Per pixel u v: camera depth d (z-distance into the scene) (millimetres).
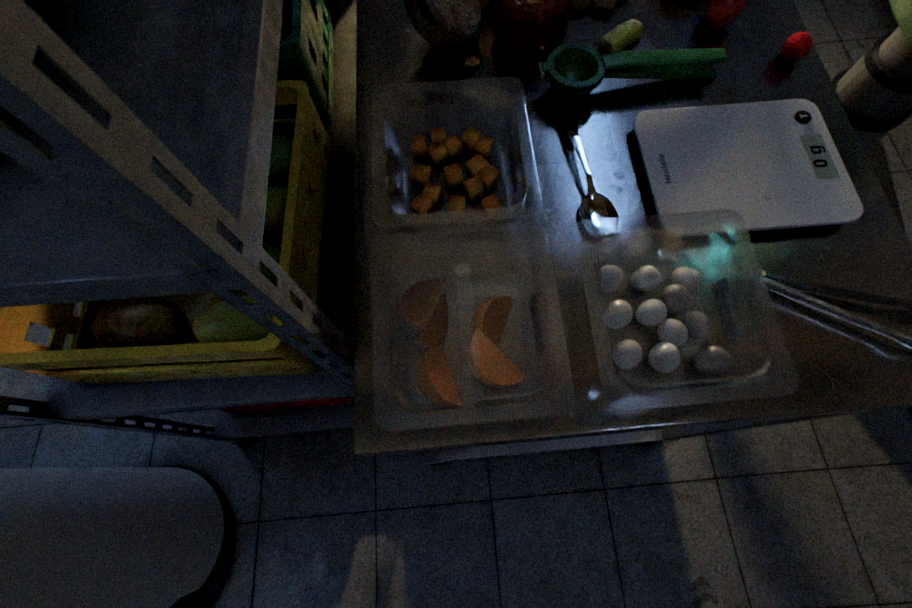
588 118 525
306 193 652
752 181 472
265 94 321
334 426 1054
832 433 1171
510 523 1098
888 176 1165
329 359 452
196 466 1146
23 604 612
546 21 508
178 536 916
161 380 658
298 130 646
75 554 690
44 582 639
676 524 1095
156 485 935
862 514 1104
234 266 250
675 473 1137
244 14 331
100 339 622
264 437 1171
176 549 906
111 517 775
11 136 151
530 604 1037
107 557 743
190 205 214
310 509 1110
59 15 329
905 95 836
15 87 134
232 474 1139
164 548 873
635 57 508
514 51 544
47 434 1176
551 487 1127
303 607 1037
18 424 1186
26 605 616
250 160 288
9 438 1174
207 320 612
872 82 849
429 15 506
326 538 1087
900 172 1458
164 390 654
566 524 1096
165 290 276
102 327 615
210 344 533
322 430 1074
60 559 666
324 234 729
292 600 1042
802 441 1164
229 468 1144
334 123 828
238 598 1044
